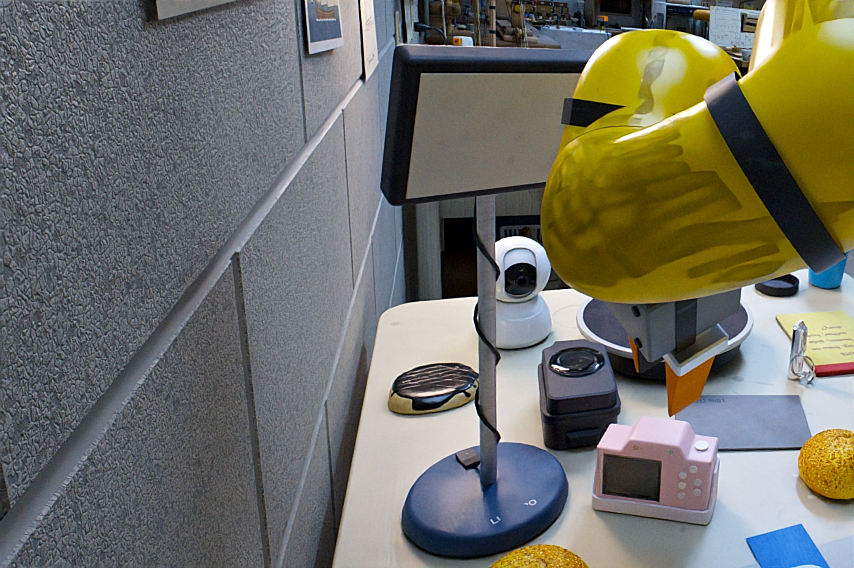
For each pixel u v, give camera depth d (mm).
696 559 511
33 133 174
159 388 246
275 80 420
